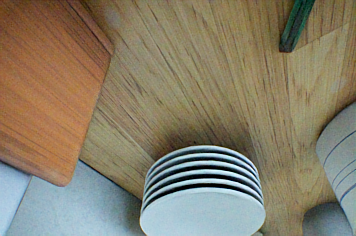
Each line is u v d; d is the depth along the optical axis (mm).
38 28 79
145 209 163
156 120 169
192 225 240
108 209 228
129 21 112
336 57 136
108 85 141
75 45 94
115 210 237
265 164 230
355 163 153
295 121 180
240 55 131
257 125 181
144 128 175
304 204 326
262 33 121
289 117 176
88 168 214
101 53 109
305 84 151
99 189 222
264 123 179
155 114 164
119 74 135
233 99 157
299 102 164
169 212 205
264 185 268
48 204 170
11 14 71
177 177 154
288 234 452
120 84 141
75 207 191
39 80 75
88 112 92
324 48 131
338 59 137
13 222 145
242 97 156
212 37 121
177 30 117
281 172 245
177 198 180
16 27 72
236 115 170
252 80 145
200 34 119
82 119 88
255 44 126
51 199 173
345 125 163
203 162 155
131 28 115
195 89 148
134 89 145
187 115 167
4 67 65
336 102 166
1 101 63
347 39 127
